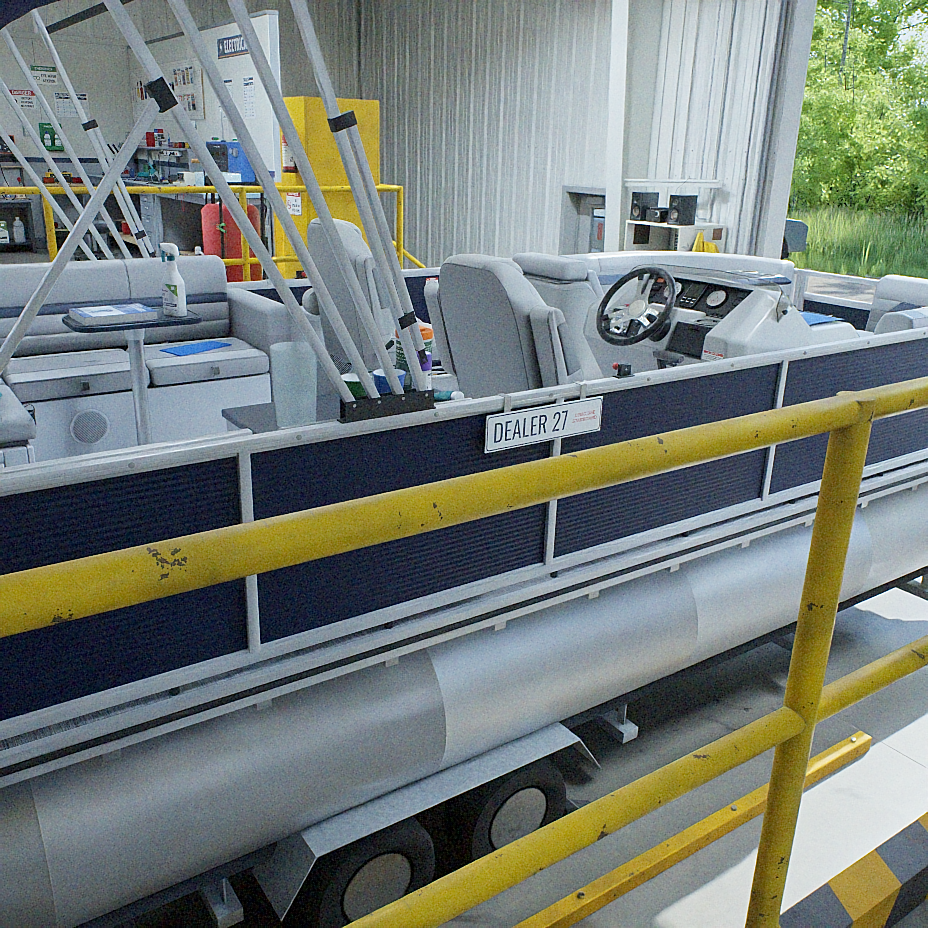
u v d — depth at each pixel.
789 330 3.475
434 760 2.909
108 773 2.339
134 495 2.102
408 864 2.944
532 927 2.956
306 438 2.299
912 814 3.611
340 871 2.761
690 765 1.168
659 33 8.362
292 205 6.478
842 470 1.160
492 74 10.501
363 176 2.190
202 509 2.210
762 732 1.241
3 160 10.782
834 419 1.098
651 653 3.385
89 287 4.079
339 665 2.528
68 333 4.081
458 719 2.899
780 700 4.342
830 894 1.609
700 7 7.966
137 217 4.261
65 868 2.252
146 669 2.251
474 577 2.796
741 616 3.662
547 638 3.114
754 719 4.191
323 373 4.849
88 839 2.280
